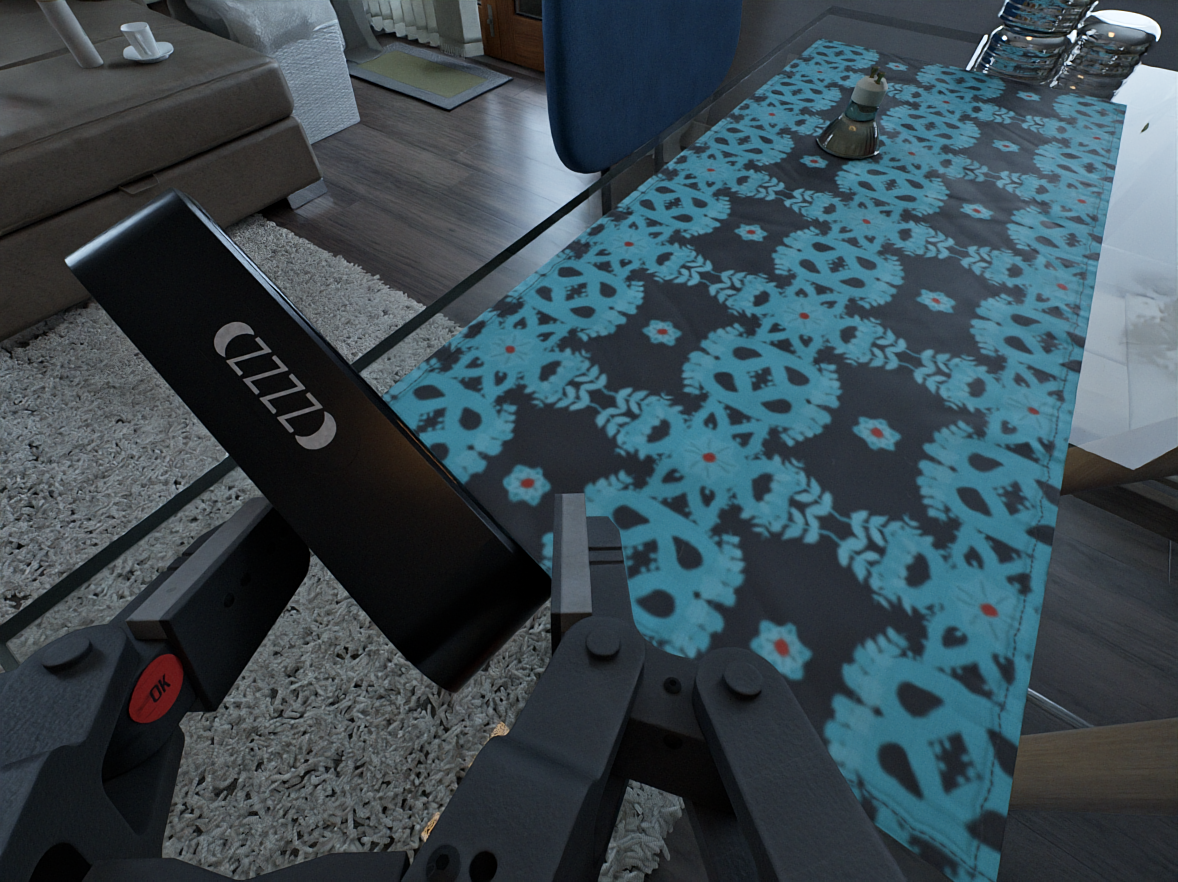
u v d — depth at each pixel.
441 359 0.270
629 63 0.648
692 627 0.190
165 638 0.078
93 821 0.057
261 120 1.471
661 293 0.303
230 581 0.090
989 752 0.167
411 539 0.095
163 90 1.278
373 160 1.895
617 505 0.220
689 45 0.745
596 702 0.063
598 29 0.571
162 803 0.072
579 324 0.287
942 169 0.392
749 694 0.062
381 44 2.597
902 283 0.310
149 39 1.308
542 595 0.102
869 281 0.311
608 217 0.350
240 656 0.092
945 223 0.349
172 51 1.343
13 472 1.060
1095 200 0.367
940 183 0.380
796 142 0.417
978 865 0.150
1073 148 0.413
